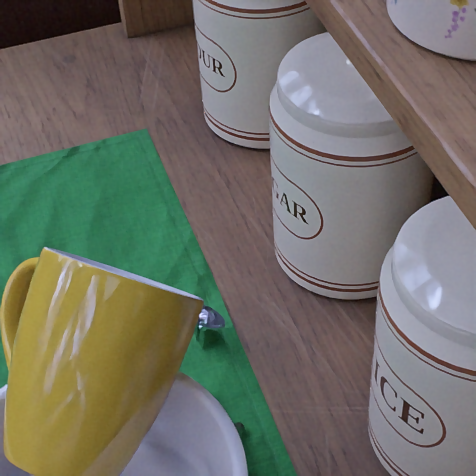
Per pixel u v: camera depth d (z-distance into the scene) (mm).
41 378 449
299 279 682
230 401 623
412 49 359
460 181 314
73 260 450
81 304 445
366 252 639
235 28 716
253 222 742
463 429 498
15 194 776
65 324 446
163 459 562
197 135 821
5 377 646
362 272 654
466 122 327
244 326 668
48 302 453
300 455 593
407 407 514
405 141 579
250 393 627
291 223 649
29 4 981
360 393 624
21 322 469
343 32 382
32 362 452
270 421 611
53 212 759
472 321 453
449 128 325
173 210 754
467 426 495
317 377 634
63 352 445
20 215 758
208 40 743
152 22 928
